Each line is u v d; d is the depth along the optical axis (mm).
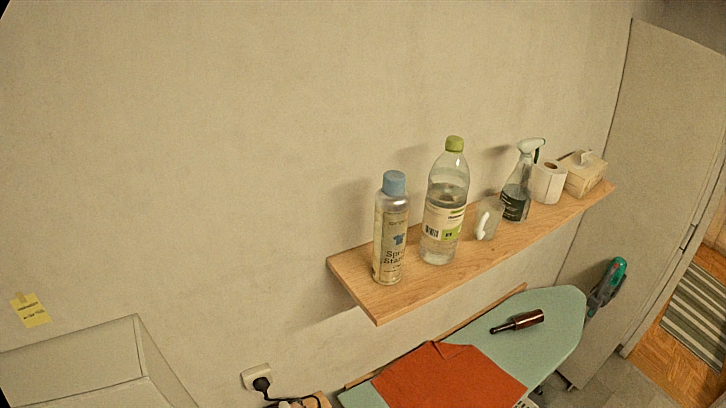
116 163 446
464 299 1249
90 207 445
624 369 1910
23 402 330
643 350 2014
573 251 1677
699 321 2125
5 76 271
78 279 474
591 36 948
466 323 1333
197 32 429
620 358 1994
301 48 530
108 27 348
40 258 413
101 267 496
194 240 585
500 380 1077
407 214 637
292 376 932
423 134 758
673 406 1550
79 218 439
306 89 571
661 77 1041
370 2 547
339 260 768
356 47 579
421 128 747
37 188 373
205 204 567
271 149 589
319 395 1029
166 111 460
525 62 827
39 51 295
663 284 1686
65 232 431
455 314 1272
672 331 2101
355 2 534
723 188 1229
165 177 505
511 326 1236
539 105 946
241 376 808
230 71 487
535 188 980
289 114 576
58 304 462
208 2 415
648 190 1237
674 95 1014
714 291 2391
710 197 1325
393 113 690
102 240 479
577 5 838
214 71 473
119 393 435
